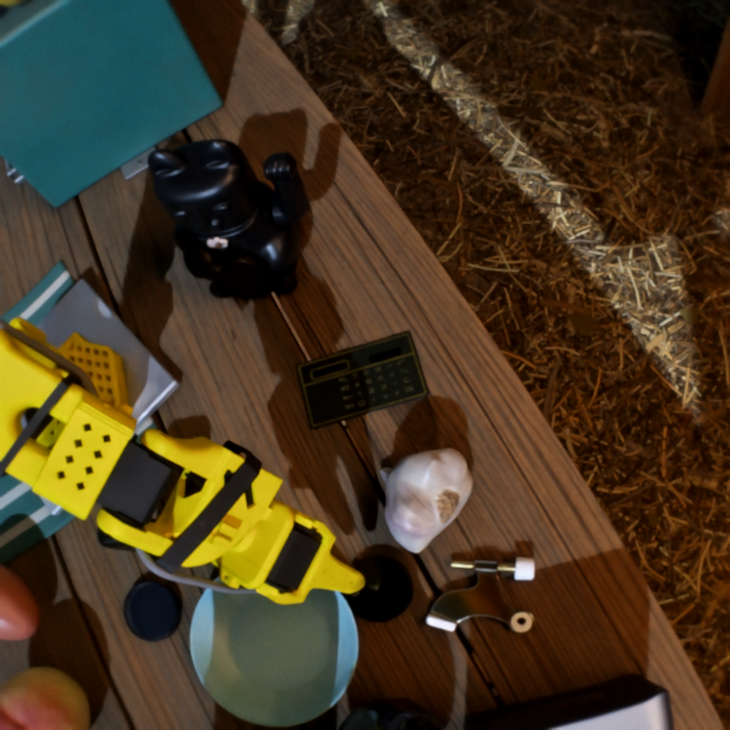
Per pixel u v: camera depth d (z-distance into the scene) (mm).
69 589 459
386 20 1775
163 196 395
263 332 495
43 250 567
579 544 405
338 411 462
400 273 489
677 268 1375
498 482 428
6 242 582
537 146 1539
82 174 558
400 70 1696
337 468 451
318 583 337
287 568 316
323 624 415
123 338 504
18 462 261
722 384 1275
